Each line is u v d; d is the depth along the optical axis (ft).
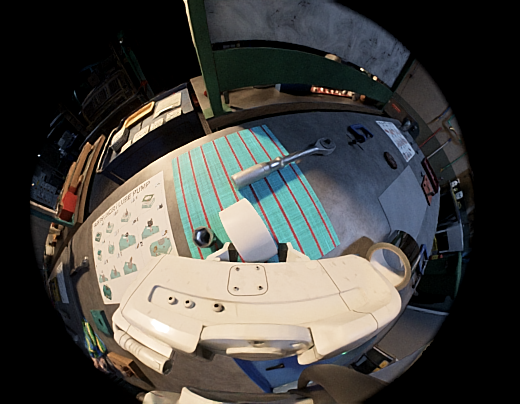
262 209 0.680
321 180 0.744
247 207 0.421
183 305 0.177
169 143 1.326
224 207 0.685
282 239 0.632
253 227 0.385
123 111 3.543
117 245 0.608
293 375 0.330
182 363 0.359
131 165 1.215
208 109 0.980
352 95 1.249
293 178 0.736
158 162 0.811
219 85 0.676
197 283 0.231
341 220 0.664
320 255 0.601
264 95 1.086
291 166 0.762
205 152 0.805
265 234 0.386
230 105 1.013
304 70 0.677
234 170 0.754
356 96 1.174
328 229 0.642
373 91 0.884
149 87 3.872
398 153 0.918
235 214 0.414
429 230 0.580
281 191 0.710
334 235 0.631
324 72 0.692
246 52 0.461
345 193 0.718
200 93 1.170
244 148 0.807
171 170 0.780
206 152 0.804
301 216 0.666
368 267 0.217
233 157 0.784
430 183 0.818
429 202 0.665
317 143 0.756
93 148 1.091
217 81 0.634
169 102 1.400
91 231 0.628
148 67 2.609
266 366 0.379
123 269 0.558
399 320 1.750
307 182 0.728
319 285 0.215
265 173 0.673
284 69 0.658
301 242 0.625
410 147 1.045
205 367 0.368
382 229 0.635
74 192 0.794
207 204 0.691
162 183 0.748
